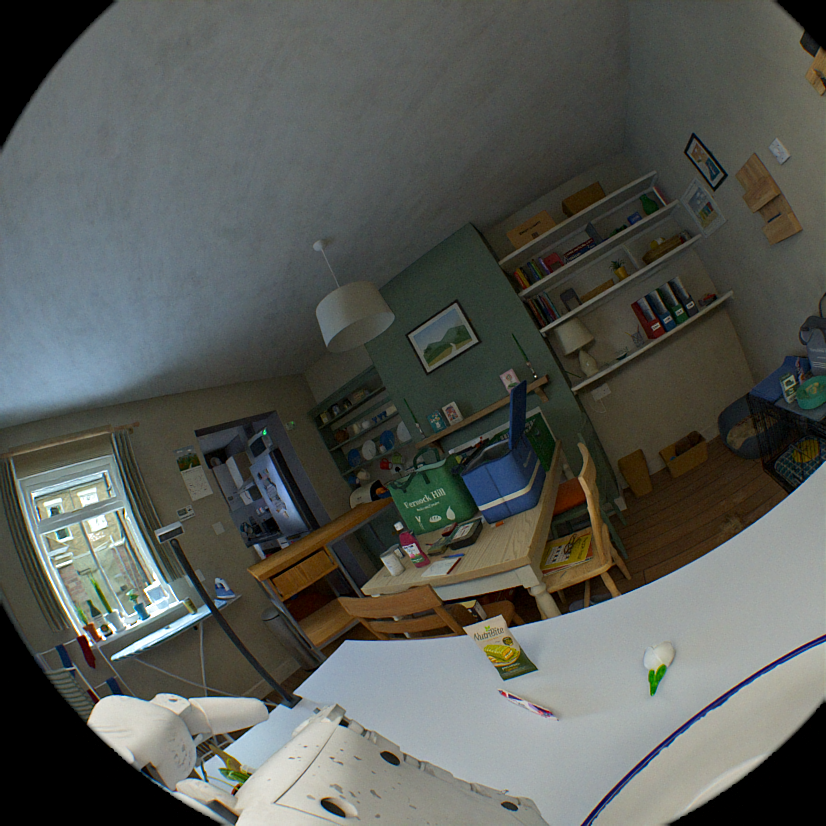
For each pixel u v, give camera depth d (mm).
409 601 849
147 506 1430
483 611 1149
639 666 325
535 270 2395
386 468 3049
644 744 154
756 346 1647
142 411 1786
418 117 1150
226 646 1384
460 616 977
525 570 1018
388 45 707
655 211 1944
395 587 1232
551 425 2309
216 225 1102
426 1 545
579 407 2226
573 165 2106
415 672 592
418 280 2580
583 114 1483
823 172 341
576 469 2264
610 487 2172
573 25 743
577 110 1430
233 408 2624
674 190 1728
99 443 1311
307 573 1520
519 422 1545
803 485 365
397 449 3245
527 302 2525
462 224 2358
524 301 2426
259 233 1337
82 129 239
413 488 1757
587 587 1326
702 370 2101
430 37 725
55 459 900
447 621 847
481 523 1440
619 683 314
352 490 3323
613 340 2384
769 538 353
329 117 935
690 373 2148
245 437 4054
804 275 795
